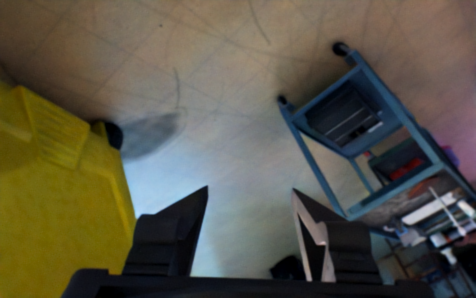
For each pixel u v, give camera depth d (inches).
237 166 107.78
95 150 64.40
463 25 91.82
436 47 95.14
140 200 104.26
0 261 39.18
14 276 39.63
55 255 45.80
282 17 70.68
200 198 9.05
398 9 79.75
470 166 180.26
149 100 75.65
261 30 71.36
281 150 109.15
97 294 6.15
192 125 86.35
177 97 77.63
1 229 41.27
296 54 79.73
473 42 99.00
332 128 85.77
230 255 165.43
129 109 75.76
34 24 56.04
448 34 92.59
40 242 44.88
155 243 7.08
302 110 81.47
